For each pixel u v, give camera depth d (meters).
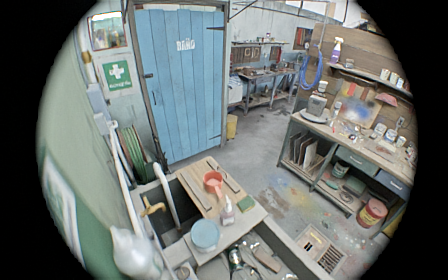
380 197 1.862
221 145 2.752
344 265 1.386
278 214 1.860
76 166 0.293
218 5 1.610
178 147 2.232
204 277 0.804
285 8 3.589
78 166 0.305
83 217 0.203
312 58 2.096
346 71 1.818
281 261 0.878
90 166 0.395
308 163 2.221
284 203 1.980
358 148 1.476
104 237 0.248
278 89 5.032
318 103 1.768
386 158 1.349
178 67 1.689
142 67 1.505
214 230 0.732
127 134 1.169
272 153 2.736
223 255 0.901
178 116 1.990
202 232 0.721
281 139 3.074
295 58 4.759
